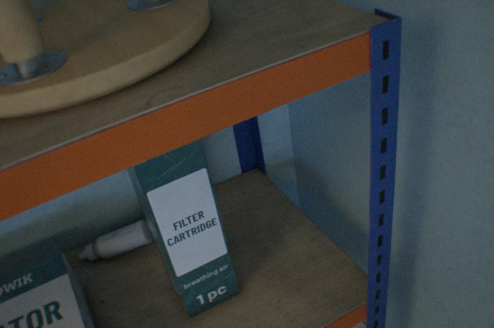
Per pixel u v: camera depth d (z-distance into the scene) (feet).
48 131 1.194
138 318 2.341
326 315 2.208
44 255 2.767
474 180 1.851
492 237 1.882
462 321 2.300
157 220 1.903
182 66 1.392
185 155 1.814
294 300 2.303
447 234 2.145
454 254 2.155
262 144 3.165
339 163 2.800
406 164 2.218
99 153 1.189
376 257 2.055
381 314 2.354
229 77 1.287
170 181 1.840
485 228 1.900
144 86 1.320
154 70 1.341
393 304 2.897
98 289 2.529
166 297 2.426
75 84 1.228
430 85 1.861
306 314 2.228
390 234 2.018
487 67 1.572
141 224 2.625
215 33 1.572
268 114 3.064
